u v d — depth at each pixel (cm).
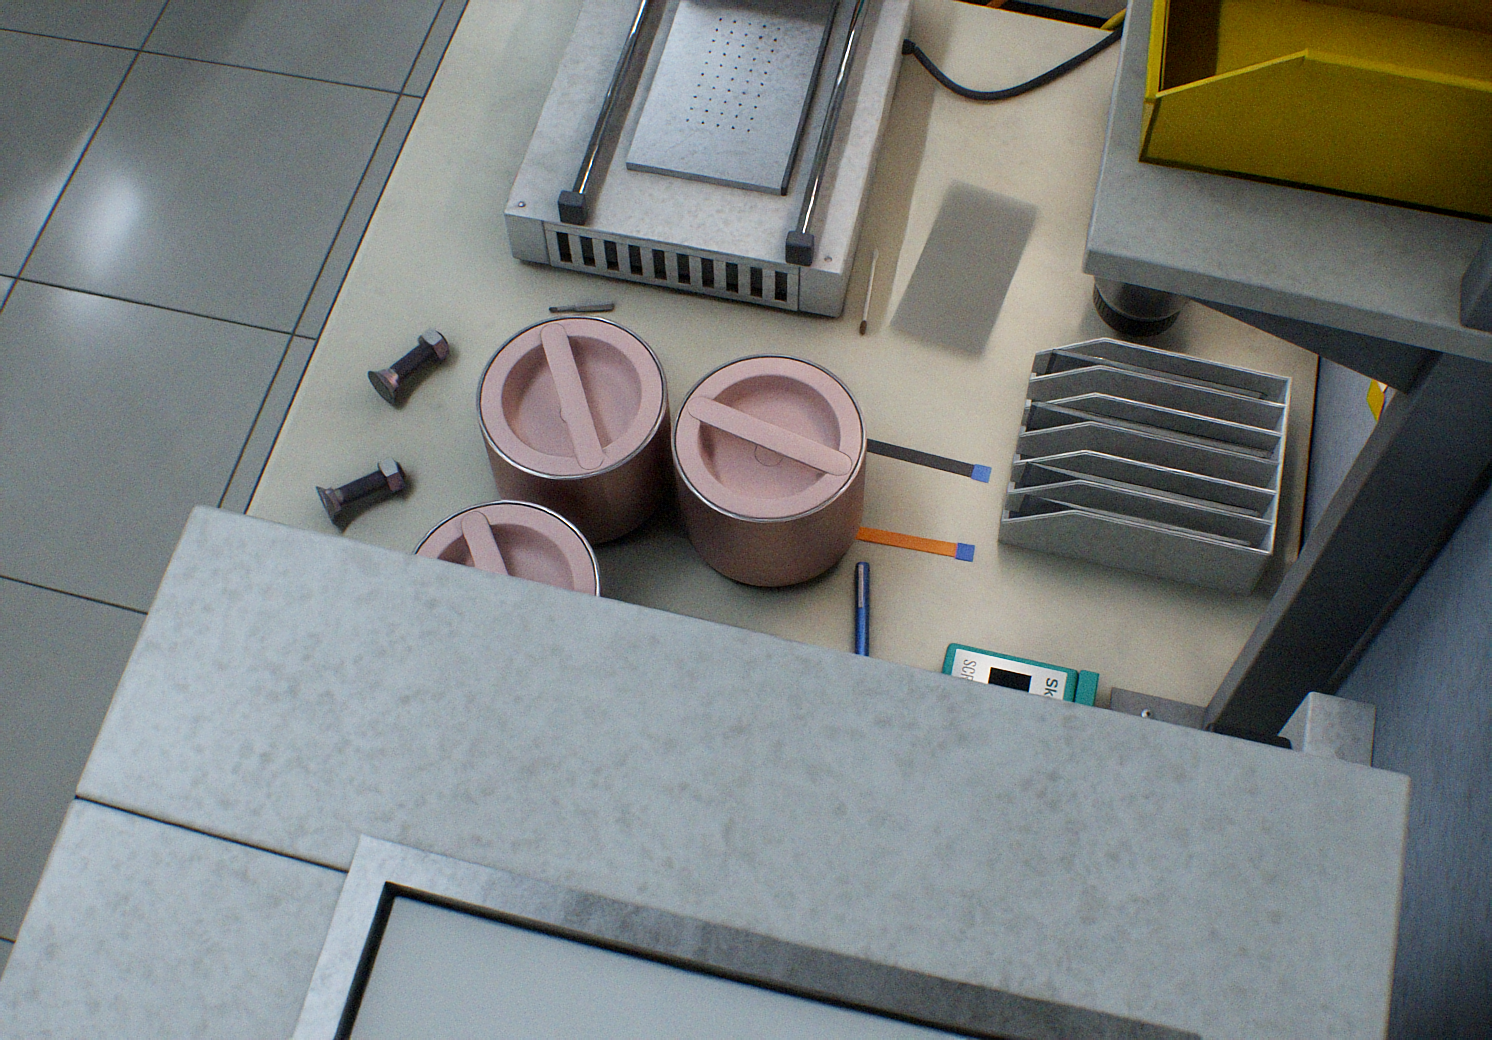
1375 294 66.3
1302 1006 50.8
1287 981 51.1
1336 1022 50.5
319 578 57.5
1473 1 70.7
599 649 56.3
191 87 234.0
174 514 203.3
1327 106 64.2
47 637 196.1
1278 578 112.7
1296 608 88.7
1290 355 120.6
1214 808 53.7
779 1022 51.2
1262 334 121.4
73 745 190.0
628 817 53.7
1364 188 67.7
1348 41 71.8
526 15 135.5
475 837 53.4
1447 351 66.9
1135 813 53.7
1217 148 67.5
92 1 242.1
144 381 212.0
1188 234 67.5
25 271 220.0
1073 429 112.2
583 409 107.4
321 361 120.6
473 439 117.7
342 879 52.8
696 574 113.0
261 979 51.3
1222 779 54.1
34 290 218.6
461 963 52.0
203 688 55.7
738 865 53.0
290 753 54.7
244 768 54.4
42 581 199.3
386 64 235.3
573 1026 51.1
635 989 51.6
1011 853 53.1
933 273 123.7
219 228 222.7
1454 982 65.2
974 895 52.5
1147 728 55.0
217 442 207.9
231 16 240.2
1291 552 113.5
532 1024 51.1
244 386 211.5
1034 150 129.0
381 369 120.3
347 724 55.1
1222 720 103.1
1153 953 51.6
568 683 55.8
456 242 125.3
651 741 54.8
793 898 52.5
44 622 197.0
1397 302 66.1
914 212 126.3
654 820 53.7
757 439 106.3
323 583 57.4
